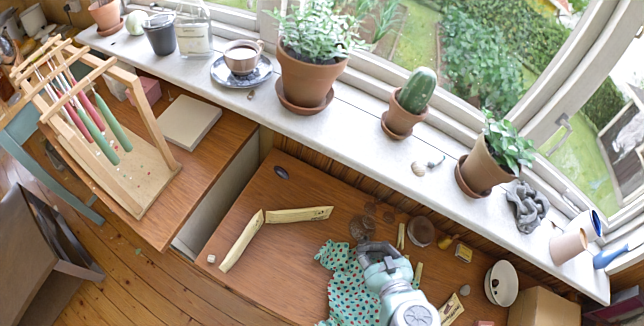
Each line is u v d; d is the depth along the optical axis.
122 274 1.045
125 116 0.632
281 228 0.577
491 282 0.476
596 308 0.315
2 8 0.730
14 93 0.514
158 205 0.505
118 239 1.143
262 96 0.483
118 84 0.617
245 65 0.461
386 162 0.428
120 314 0.927
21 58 0.602
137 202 0.488
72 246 0.921
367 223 0.609
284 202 0.616
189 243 0.589
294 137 0.450
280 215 0.538
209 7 0.579
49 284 0.776
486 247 0.590
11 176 1.163
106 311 0.915
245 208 0.594
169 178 0.533
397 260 0.401
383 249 0.456
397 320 0.270
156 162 0.550
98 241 1.109
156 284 1.058
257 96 0.481
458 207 0.393
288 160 0.687
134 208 0.451
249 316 1.049
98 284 0.981
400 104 0.416
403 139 0.467
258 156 0.819
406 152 0.448
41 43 0.700
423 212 0.626
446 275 0.543
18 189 0.748
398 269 0.379
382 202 0.648
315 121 0.461
